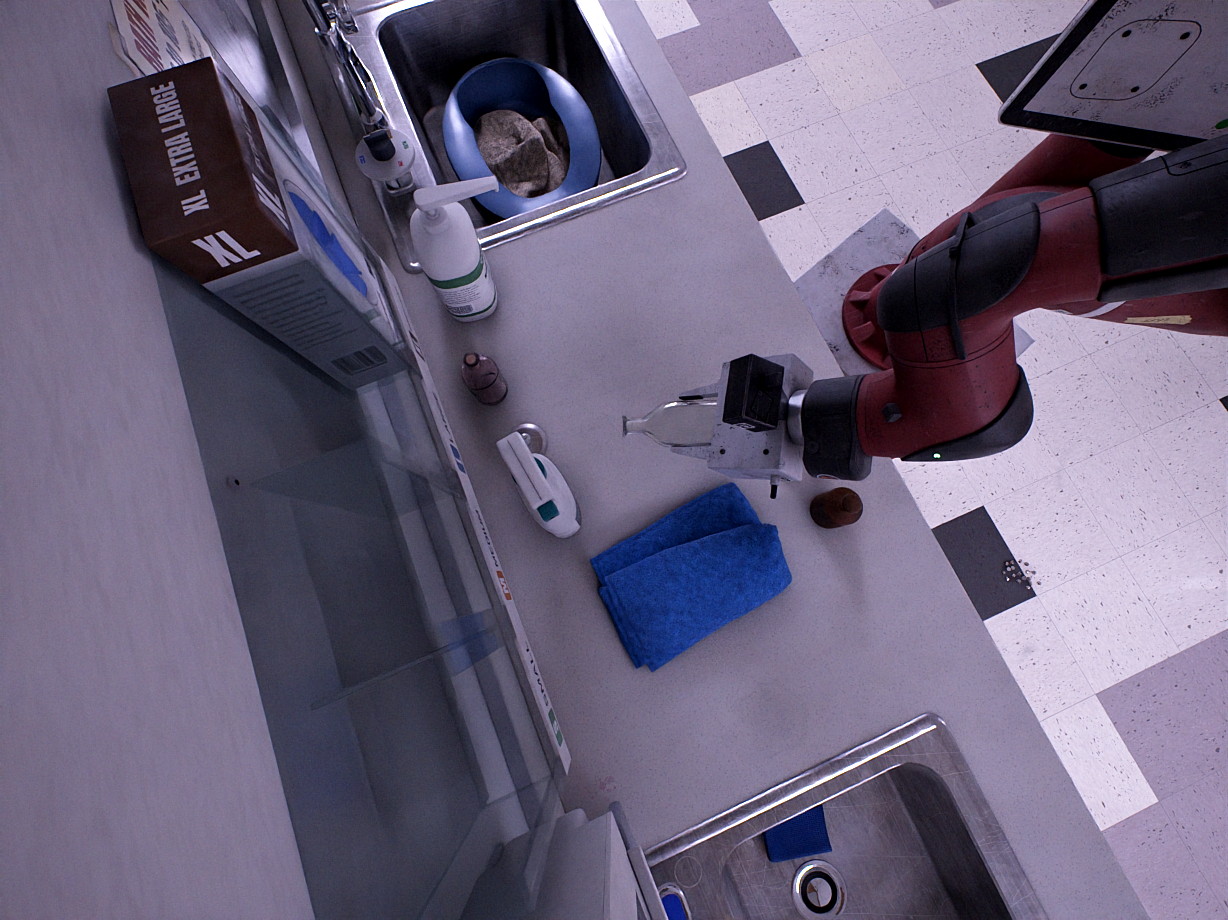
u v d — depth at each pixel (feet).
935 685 2.211
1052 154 1.760
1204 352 5.732
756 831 2.081
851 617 2.275
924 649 2.244
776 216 6.135
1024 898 2.027
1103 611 5.111
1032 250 1.052
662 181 2.773
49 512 0.641
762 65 6.640
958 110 6.475
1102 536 5.277
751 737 2.166
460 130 3.184
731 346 2.568
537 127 3.371
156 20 1.496
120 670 0.647
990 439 1.388
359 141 2.832
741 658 2.237
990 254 1.104
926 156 6.322
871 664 2.231
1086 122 1.583
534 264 2.673
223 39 2.028
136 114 1.054
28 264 0.755
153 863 0.596
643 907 1.257
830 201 6.181
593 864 1.132
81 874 0.527
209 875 0.653
